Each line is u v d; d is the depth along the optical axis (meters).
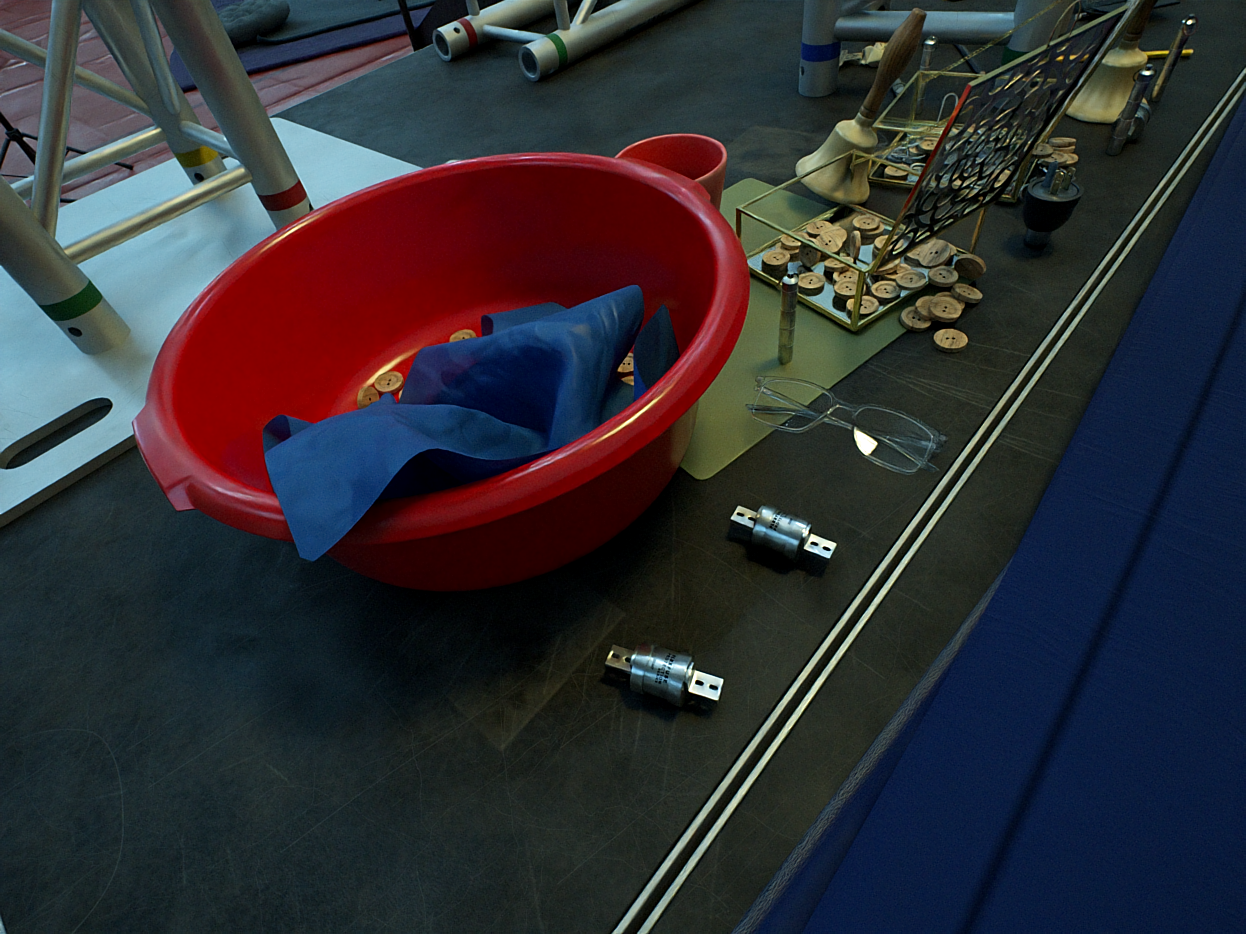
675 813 0.341
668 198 0.487
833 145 0.661
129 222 0.670
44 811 0.387
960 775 0.298
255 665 0.432
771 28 1.090
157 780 0.390
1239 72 0.778
